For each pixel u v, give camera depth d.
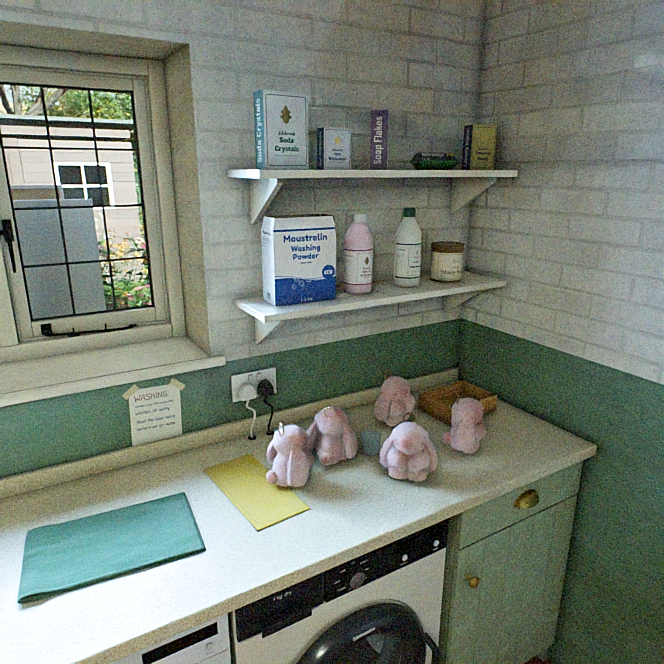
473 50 1.753
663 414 1.429
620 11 1.371
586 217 1.537
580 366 1.626
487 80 1.771
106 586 1.055
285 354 1.675
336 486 1.390
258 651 1.166
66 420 1.382
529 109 1.648
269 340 1.633
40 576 1.062
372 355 1.861
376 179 1.685
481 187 1.735
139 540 1.177
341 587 1.245
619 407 1.535
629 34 1.361
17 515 1.270
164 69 1.522
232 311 1.545
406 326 1.908
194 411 1.563
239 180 1.457
